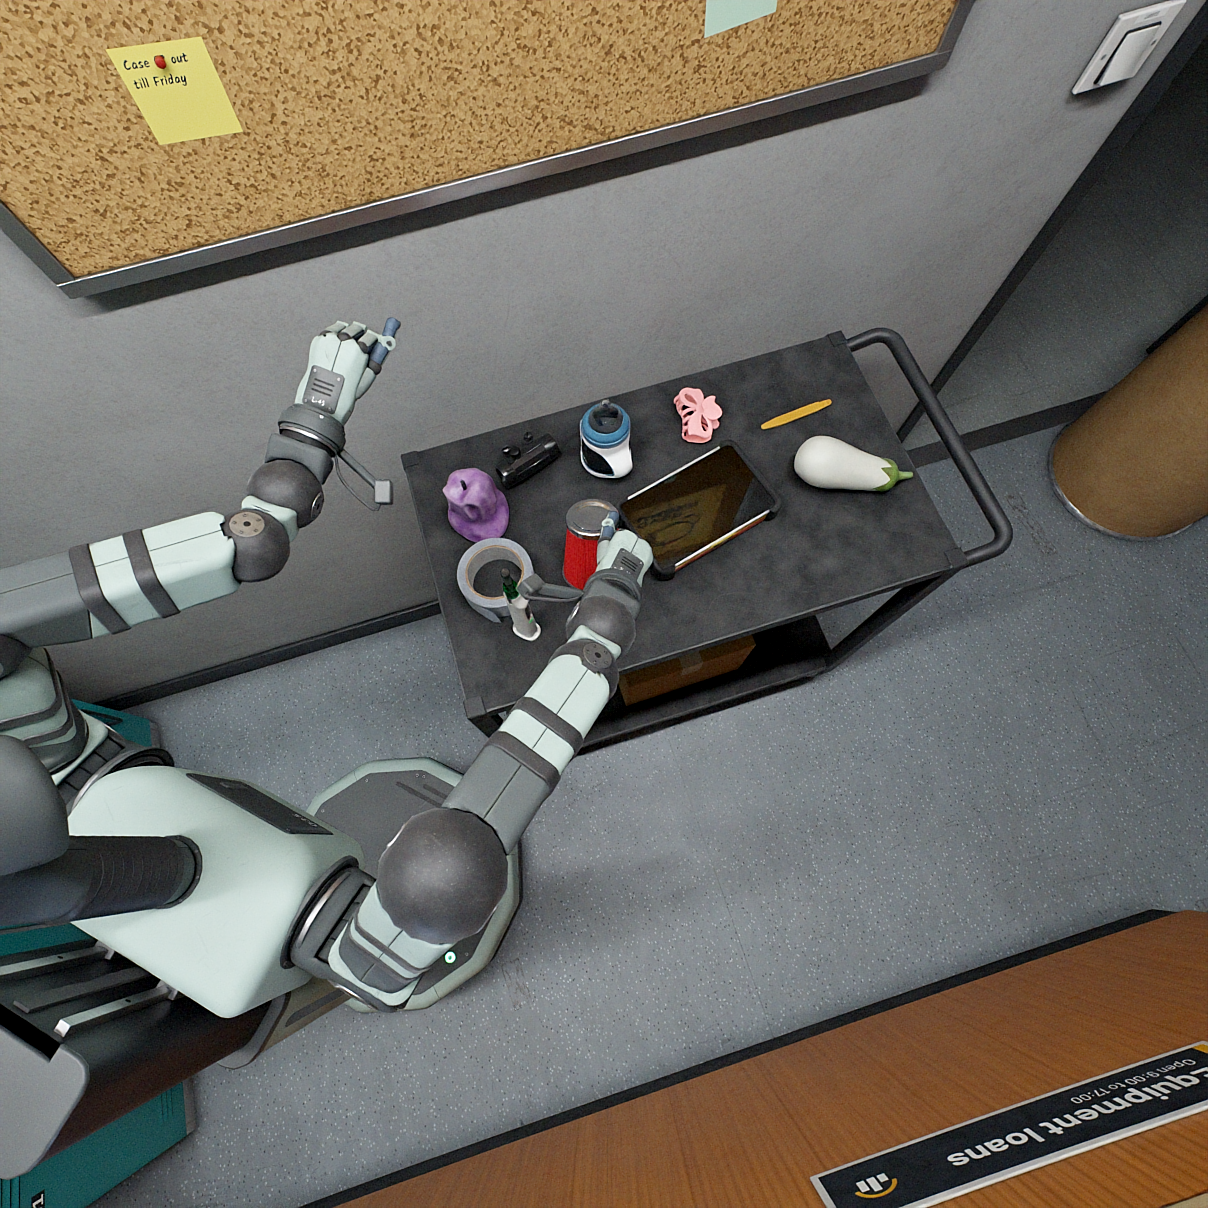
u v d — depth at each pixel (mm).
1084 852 1622
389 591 1681
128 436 960
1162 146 2330
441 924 438
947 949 1567
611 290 982
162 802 694
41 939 1242
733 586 1003
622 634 658
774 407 1100
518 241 857
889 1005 1492
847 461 986
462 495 952
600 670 602
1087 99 926
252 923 645
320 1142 1493
